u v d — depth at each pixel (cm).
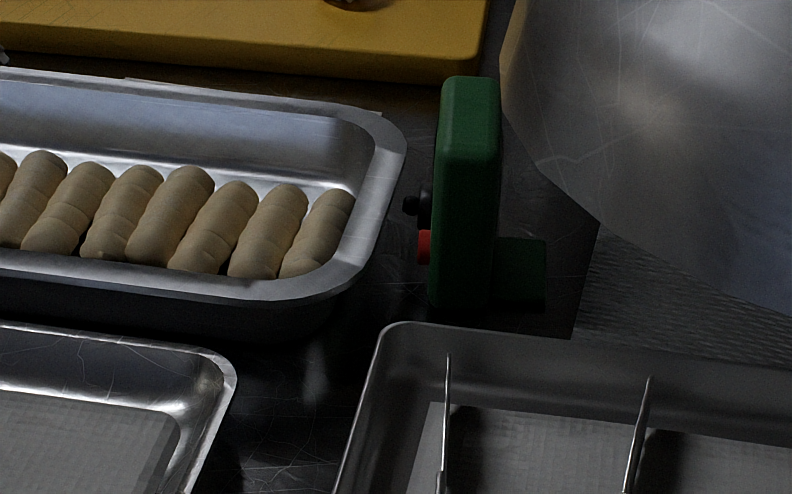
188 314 63.9
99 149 77.2
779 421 58.9
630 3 20.9
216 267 67.3
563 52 21.8
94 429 59.2
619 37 20.8
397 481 55.6
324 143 74.9
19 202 69.6
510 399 59.8
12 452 57.8
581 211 75.1
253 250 66.9
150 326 64.7
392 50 85.3
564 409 59.4
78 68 86.6
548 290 69.2
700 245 19.9
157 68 86.9
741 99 19.3
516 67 23.4
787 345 65.3
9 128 77.6
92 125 76.7
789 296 19.3
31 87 76.3
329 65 86.1
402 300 68.1
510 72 23.8
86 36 87.0
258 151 75.7
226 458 58.8
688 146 19.8
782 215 19.0
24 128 77.5
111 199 70.0
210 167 76.4
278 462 58.7
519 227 73.7
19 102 76.8
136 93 75.6
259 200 74.3
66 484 56.5
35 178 71.6
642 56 20.4
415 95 85.1
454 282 66.2
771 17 19.3
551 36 22.3
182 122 75.7
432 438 57.5
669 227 20.2
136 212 70.1
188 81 85.7
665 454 56.9
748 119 19.2
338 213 70.0
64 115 76.7
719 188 19.5
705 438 57.8
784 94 19.0
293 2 90.5
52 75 77.0
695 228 19.9
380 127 73.5
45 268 62.3
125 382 60.9
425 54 85.1
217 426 56.5
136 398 60.6
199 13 88.7
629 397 59.5
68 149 77.4
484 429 58.0
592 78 21.1
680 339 65.5
